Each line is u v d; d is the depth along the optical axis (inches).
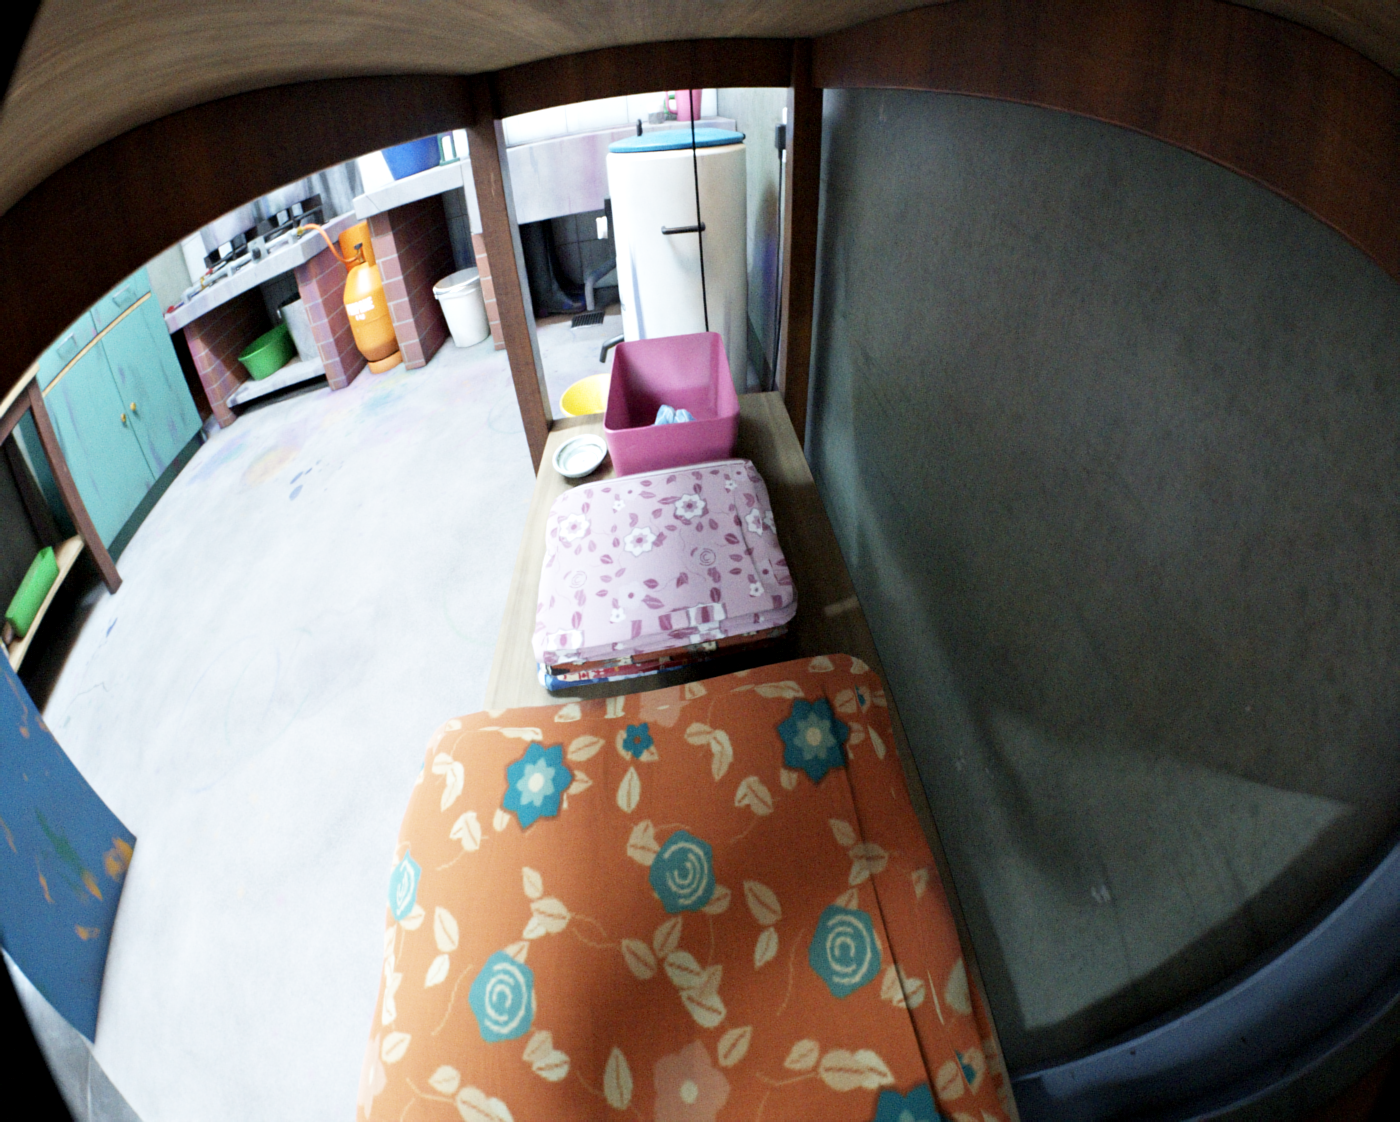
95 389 34.90
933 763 20.64
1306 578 4.69
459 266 82.88
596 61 23.09
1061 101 8.00
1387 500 2.84
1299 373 4.58
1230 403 6.29
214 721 27.13
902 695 23.98
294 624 34.74
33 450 24.62
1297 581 4.90
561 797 9.69
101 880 13.13
